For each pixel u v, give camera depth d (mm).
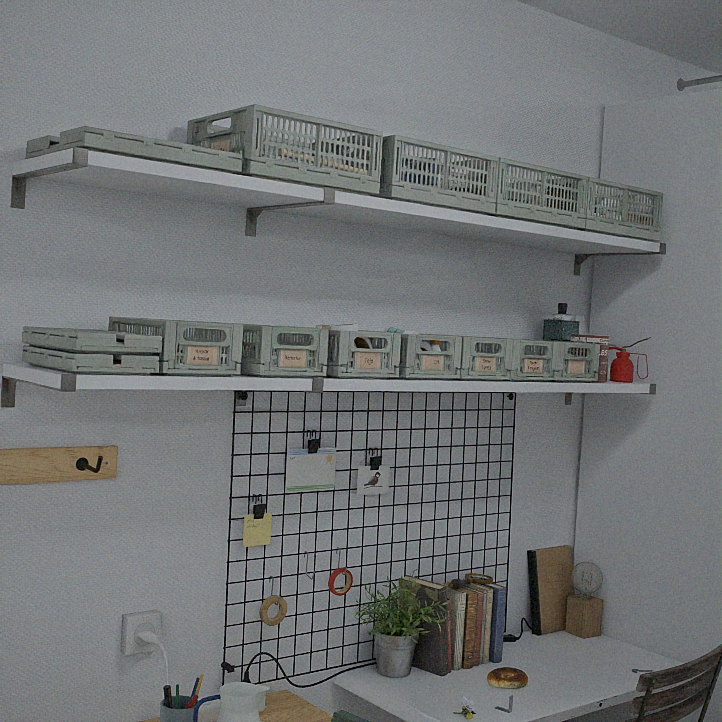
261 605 2382
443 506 2780
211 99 2250
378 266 2581
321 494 2514
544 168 2495
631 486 2965
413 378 2301
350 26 2477
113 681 2192
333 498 2513
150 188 2064
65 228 2060
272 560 2434
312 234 2446
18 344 2015
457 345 2364
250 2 2297
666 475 2873
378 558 2645
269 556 2428
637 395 2958
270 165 1996
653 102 2943
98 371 1812
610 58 3103
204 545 2313
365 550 2615
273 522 2429
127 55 2120
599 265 3080
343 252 2508
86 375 1793
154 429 2215
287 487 2423
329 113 2454
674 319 2867
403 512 2689
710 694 2557
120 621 2194
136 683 2227
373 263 2570
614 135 3049
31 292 2025
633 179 2991
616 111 3046
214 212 2274
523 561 3001
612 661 2777
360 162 2146
